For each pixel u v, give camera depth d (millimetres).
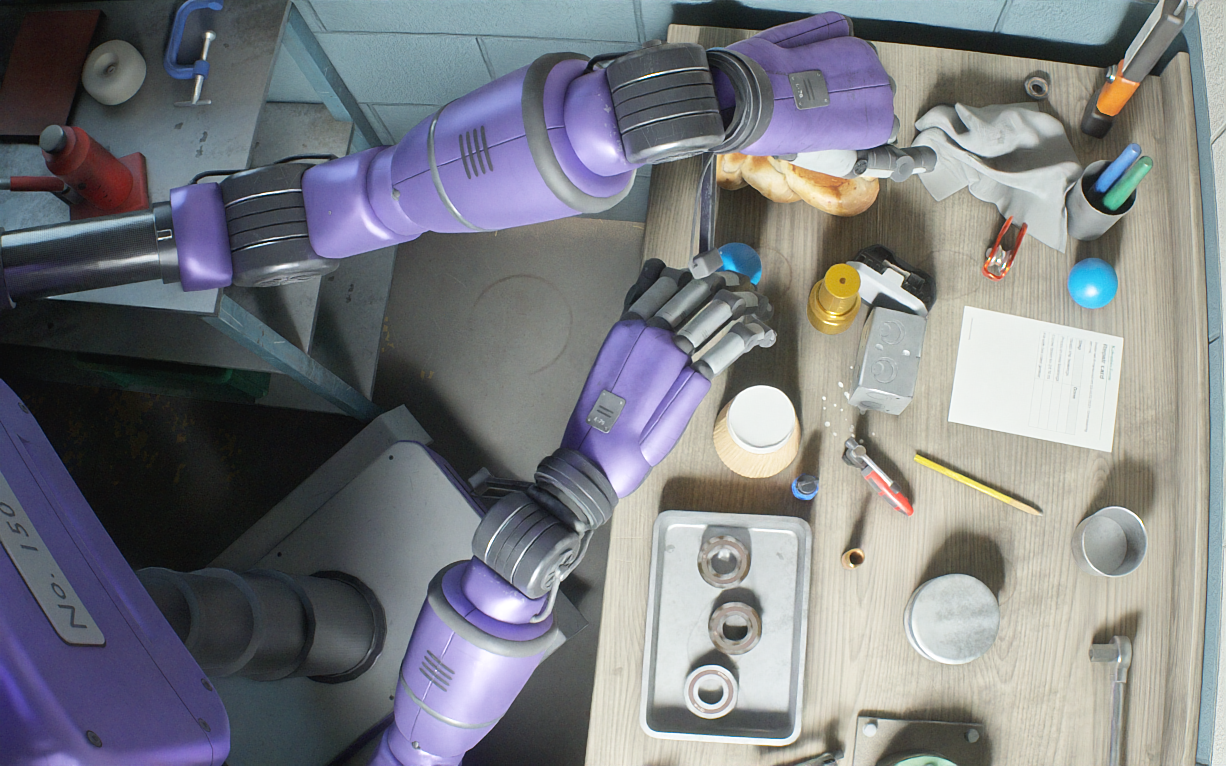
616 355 1151
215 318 1432
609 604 1254
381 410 2195
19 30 1556
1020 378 1291
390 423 2079
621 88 847
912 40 1492
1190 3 1286
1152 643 1203
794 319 1325
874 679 1215
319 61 1678
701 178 915
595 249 2317
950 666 1213
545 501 1111
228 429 2265
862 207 1299
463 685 1086
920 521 1257
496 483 1201
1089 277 1257
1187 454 1216
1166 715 1170
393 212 1003
